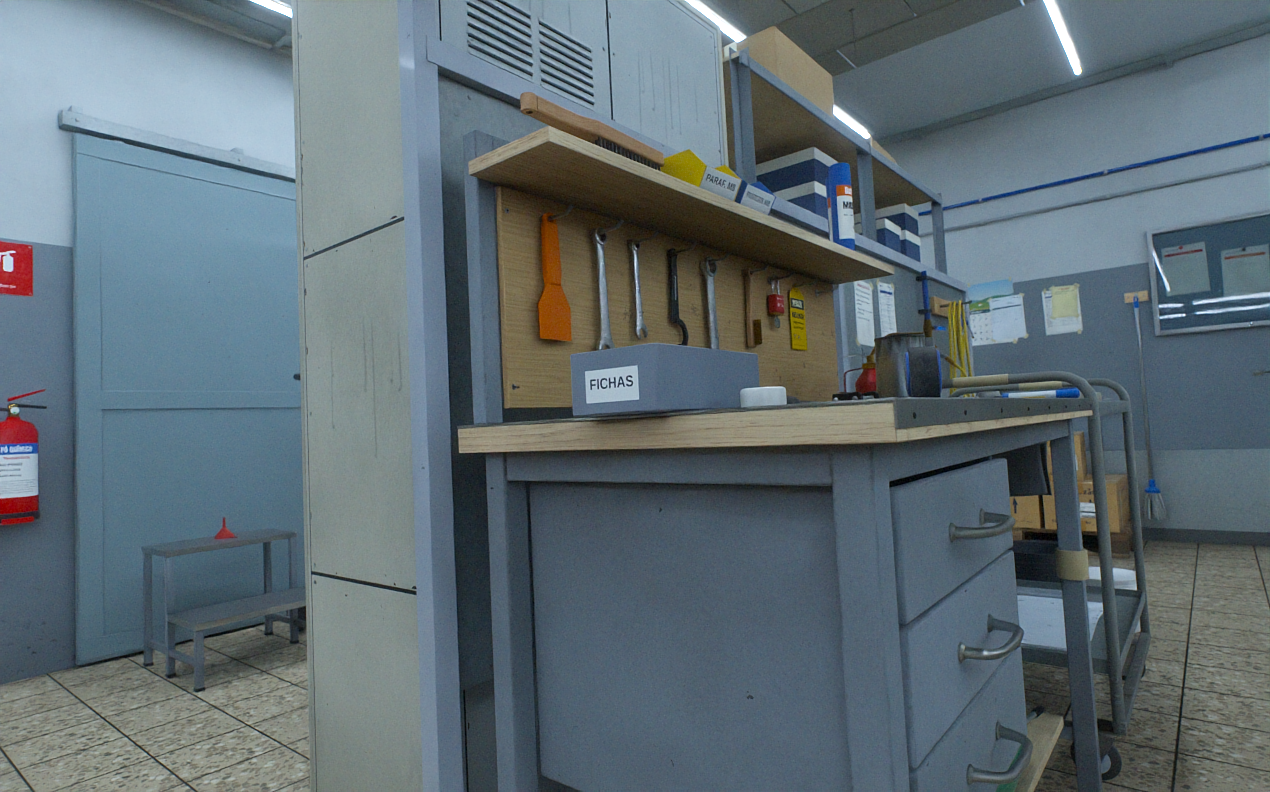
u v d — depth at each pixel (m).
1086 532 3.991
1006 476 0.982
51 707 2.401
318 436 1.305
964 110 4.902
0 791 1.814
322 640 1.289
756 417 0.661
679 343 1.283
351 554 1.225
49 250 2.876
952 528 0.761
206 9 3.314
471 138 0.972
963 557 0.795
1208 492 4.178
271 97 3.619
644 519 0.837
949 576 0.751
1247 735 1.783
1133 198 4.425
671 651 0.810
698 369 0.762
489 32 1.205
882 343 1.477
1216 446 4.157
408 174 0.999
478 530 1.041
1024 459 1.601
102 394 2.931
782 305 1.554
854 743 0.627
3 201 2.776
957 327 2.874
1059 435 1.387
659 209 1.142
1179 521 4.263
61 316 2.891
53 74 2.928
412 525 1.107
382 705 1.158
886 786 0.609
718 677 0.769
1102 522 1.577
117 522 2.945
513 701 0.923
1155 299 4.317
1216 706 1.959
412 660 1.104
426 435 0.965
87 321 2.910
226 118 3.442
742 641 0.750
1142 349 4.389
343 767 1.236
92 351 2.916
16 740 2.136
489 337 0.960
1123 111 4.462
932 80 5.211
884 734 0.610
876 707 0.615
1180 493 4.261
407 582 1.114
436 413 0.978
